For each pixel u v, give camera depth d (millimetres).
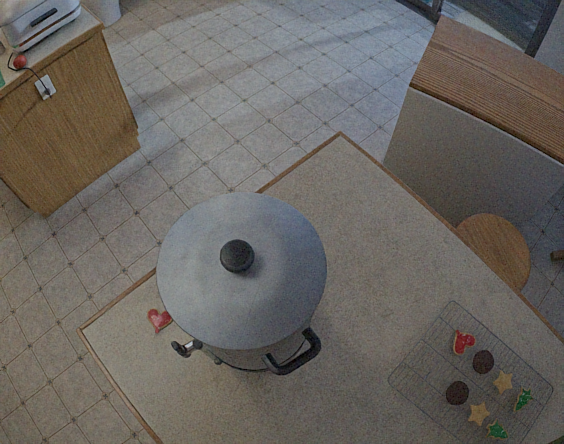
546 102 1441
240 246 517
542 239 1989
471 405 770
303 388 828
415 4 2988
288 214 583
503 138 1388
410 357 857
